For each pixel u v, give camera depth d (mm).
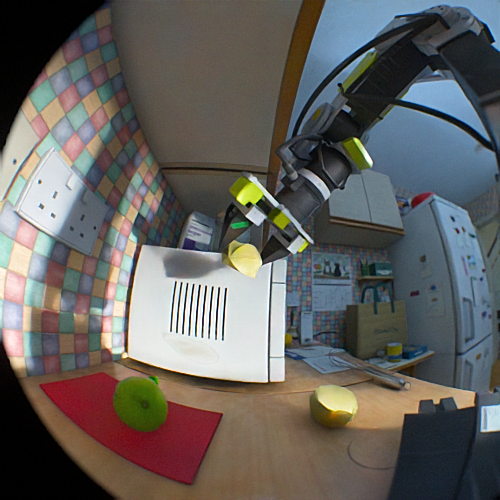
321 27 472
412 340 975
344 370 351
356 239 1222
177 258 285
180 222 496
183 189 410
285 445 101
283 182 209
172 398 140
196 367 225
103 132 114
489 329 701
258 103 220
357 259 1332
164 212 386
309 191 211
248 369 250
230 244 218
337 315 1134
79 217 102
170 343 226
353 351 875
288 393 237
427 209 1003
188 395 164
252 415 154
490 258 2643
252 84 186
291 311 990
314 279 1178
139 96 140
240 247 214
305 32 114
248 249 219
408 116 1009
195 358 231
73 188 82
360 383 264
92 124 85
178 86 156
